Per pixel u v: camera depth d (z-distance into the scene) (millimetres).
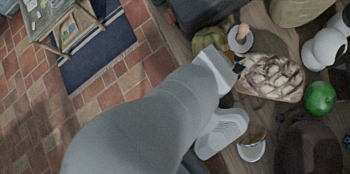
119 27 1616
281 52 528
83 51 1664
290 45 524
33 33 1283
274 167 462
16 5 1842
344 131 478
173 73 250
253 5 553
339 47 398
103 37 1637
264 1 548
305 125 474
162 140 156
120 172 112
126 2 1632
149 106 175
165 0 569
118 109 150
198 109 220
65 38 1541
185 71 247
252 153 511
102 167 109
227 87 270
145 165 126
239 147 519
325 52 411
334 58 407
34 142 1703
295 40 523
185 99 210
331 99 426
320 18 513
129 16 1614
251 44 536
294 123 460
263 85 442
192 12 463
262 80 438
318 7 398
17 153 1736
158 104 184
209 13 477
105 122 130
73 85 1656
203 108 229
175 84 223
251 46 536
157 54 1540
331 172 449
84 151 113
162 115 176
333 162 450
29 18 1307
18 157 1730
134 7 1613
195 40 501
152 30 1565
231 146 534
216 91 258
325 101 428
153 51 1549
